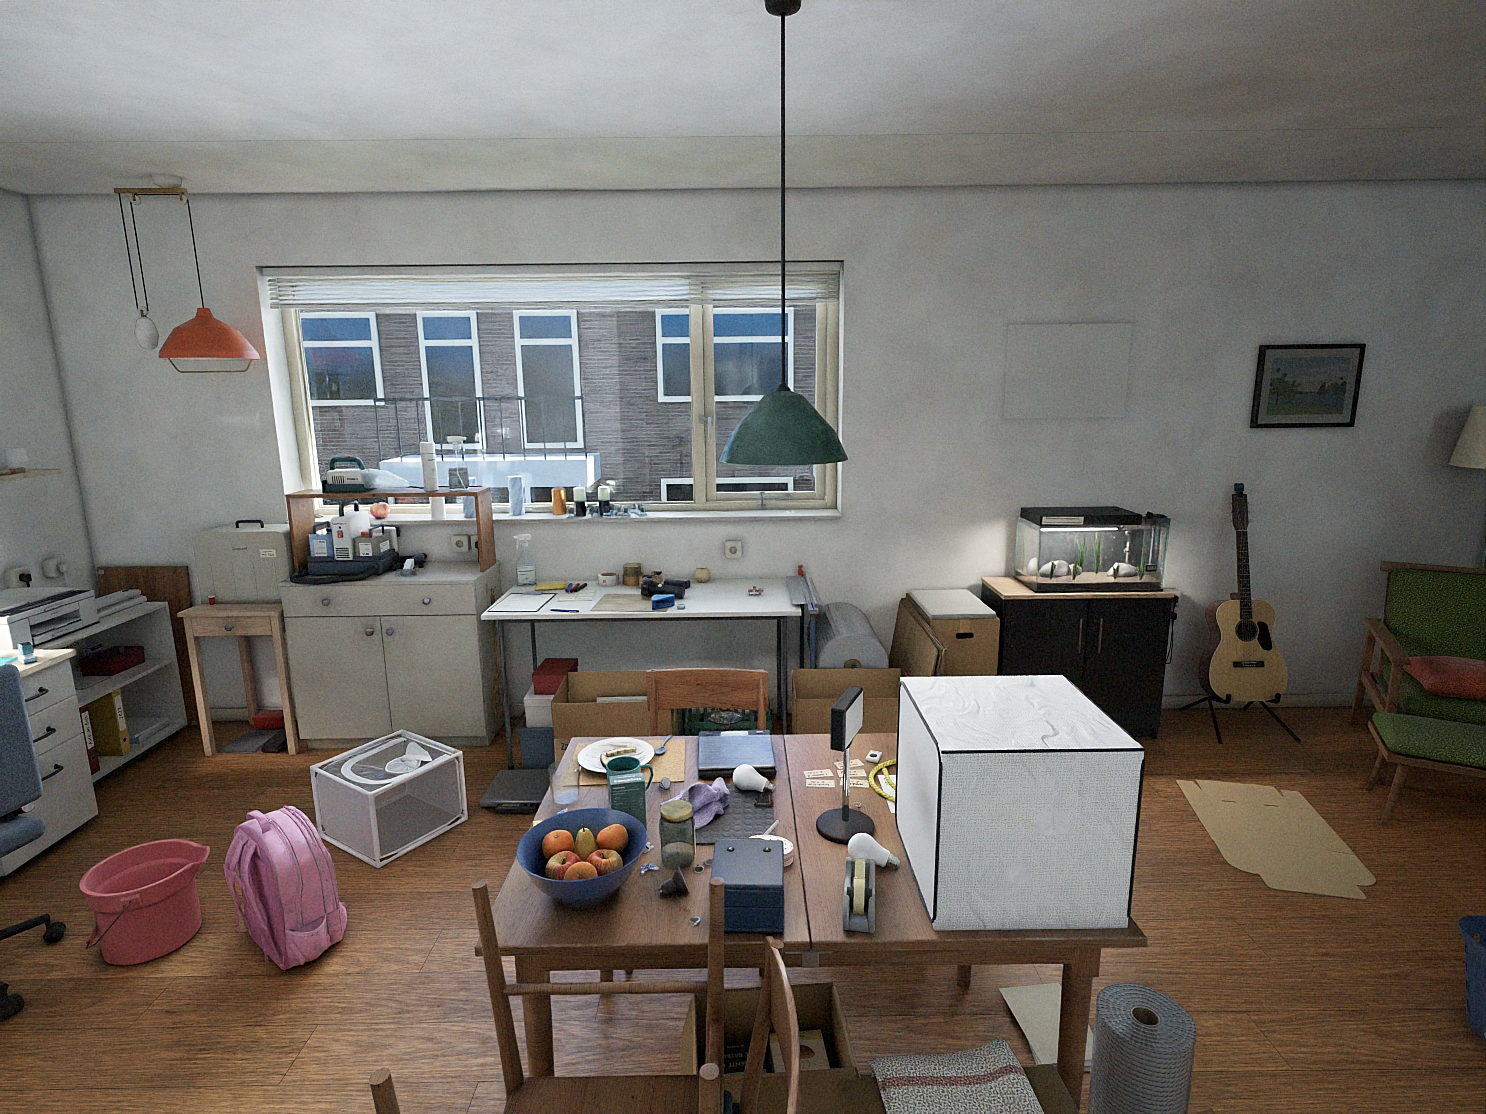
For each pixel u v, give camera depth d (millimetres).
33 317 3716
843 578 4083
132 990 2327
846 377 3880
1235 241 3765
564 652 4153
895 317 3825
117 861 2557
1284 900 2665
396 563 3912
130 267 3473
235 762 3738
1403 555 4076
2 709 2216
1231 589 4106
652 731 2614
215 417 3901
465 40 2090
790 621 4127
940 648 3266
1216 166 3422
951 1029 2149
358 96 2483
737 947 1409
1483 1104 1917
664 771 2026
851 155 3183
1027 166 3380
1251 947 2447
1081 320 3833
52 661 2987
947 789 1377
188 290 3782
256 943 2516
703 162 3258
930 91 2494
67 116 2642
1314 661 4187
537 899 1532
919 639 3535
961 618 3618
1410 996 2250
